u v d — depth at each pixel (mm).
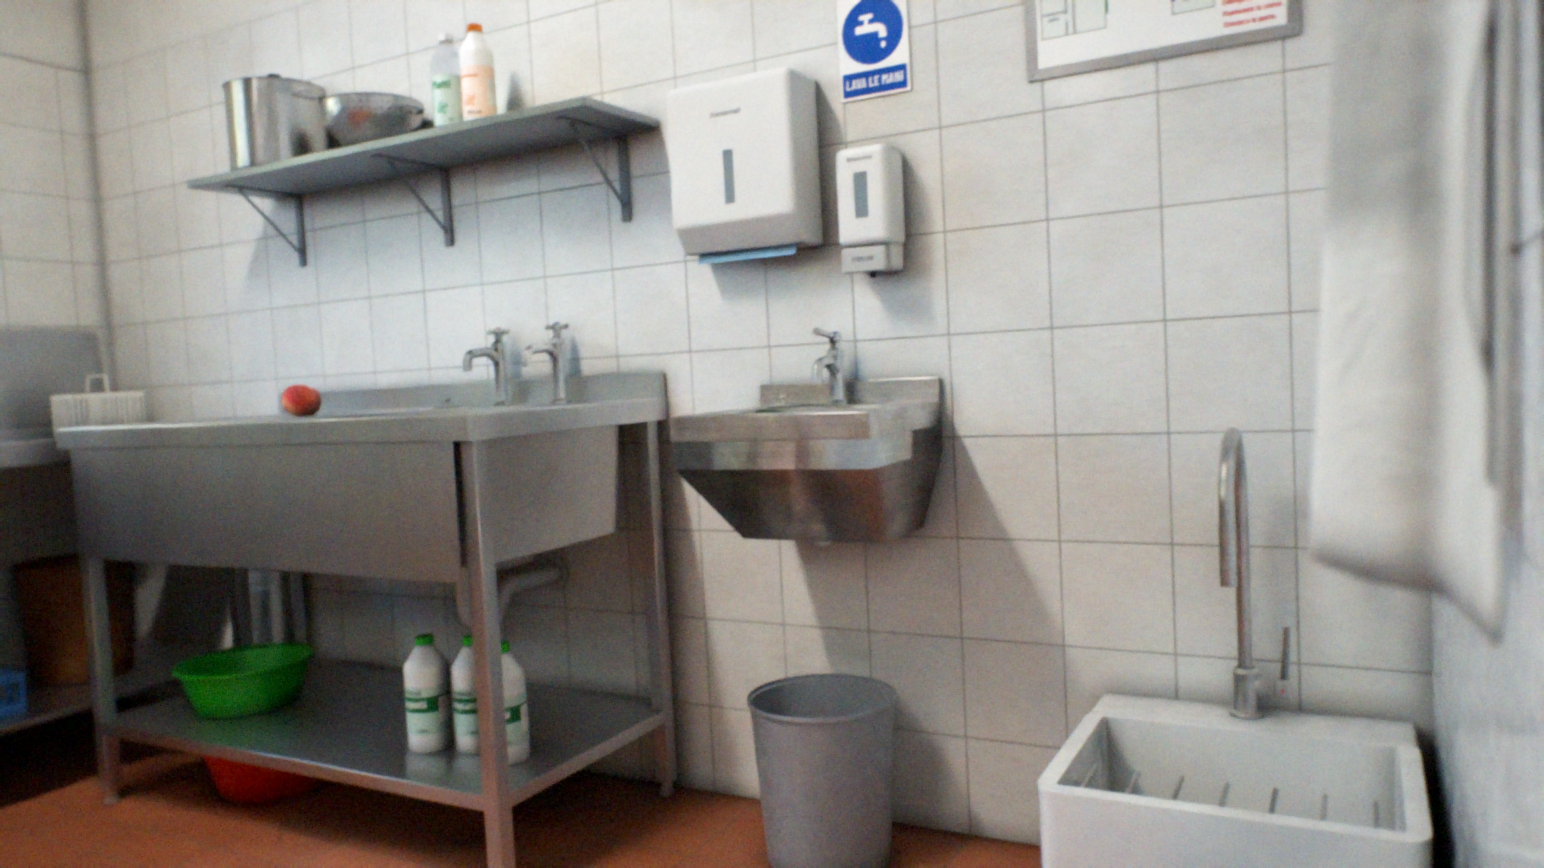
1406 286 482
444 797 2027
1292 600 1852
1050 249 2007
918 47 2101
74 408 3092
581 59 2489
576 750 2197
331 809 2476
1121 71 1924
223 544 2267
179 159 3223
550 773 2090
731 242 2213
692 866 2092
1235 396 1872
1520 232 696
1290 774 1743
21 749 3035
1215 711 1872
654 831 2263
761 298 2308
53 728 3219
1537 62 617
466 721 2200
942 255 2108
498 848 1970
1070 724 2053
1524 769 731
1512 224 731
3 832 2441
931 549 2163
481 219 2670
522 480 2080
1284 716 1828
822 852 1979
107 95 3371
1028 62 1995
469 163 2675
